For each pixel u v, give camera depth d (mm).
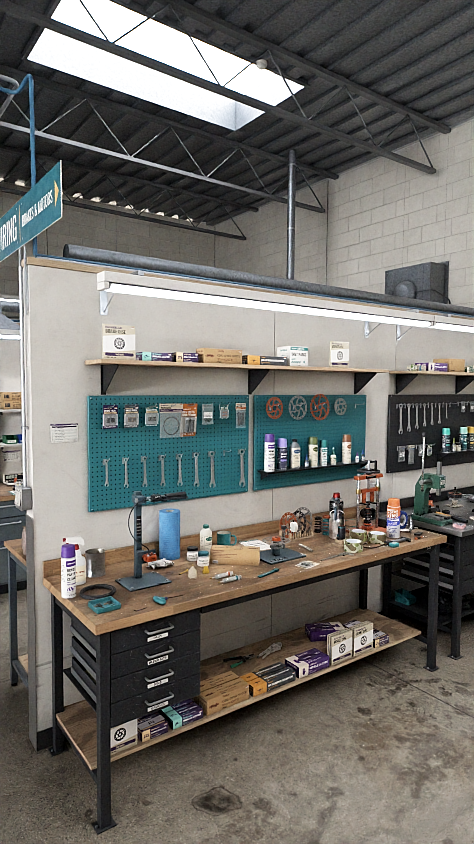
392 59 5181
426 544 3510
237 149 6971
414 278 6650
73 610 2442
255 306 2960
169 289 2639
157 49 5600
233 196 8901
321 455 3759
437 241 6720
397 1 4411
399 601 4294
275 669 3154
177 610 2458
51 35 5318
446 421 4709
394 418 4307
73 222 8991
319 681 3528
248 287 3463
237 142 6929
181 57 5730
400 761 2785
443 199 6637
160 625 2449
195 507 3313
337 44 4959
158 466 3123
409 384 4426
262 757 2804
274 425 3602
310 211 8463
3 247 2959
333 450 3822
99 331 2898
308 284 4128
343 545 3345
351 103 5978
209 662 3338
